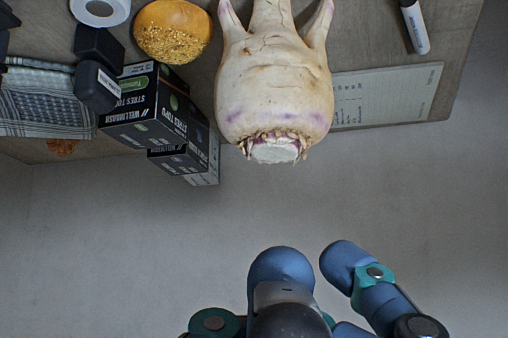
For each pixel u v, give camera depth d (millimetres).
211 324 133
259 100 331
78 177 833
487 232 638
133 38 478
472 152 674
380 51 505
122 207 792
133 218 781
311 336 82
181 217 759
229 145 776
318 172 724
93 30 443
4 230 780
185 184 775
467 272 630
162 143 552
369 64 530
